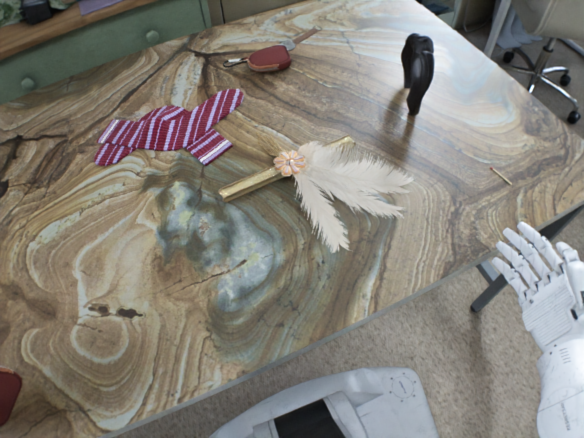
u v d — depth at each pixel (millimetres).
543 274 455
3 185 693
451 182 655
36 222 641
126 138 731
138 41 1002
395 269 572
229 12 1539
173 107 777
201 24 1050
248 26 942
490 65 832
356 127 732
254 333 527
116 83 842
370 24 929
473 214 618
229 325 535
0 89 902
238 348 517
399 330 1247
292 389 864
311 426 689
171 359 510
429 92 782
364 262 580
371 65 836
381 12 961
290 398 853
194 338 526
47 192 677
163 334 530
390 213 622
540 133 713
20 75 905
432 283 557
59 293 567
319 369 1191
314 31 913
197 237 614
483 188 646
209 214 637
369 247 593
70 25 862
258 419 830
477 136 712
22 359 510
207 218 632
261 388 1165
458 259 576
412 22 932
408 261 578
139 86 830
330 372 1184
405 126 730
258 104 777
